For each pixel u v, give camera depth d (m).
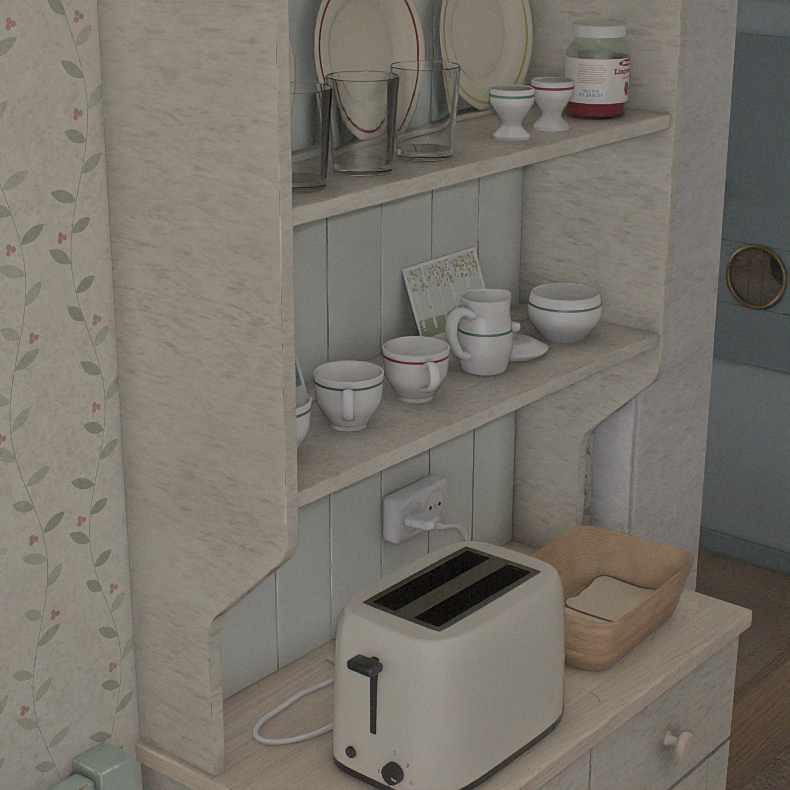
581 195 2.052
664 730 1.972
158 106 1.490
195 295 1.525
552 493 2.210
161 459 1.623
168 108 1.482
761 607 3.966
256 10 1.379
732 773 3.258
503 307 1.842
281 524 1.531
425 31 1.879
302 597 1.930
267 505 1.537
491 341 1.845
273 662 1.913
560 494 2.201
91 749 1.692
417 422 1.720
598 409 2.122
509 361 1.919
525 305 2.147
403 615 1.648
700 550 4.283
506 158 1.687
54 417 1.585
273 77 1.387
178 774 1.733
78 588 1.661
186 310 1.539
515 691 1.697
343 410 1.645
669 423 2.226
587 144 1.805
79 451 1.621
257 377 1.499
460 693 1.620
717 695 2.076
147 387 1.608
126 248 1.573
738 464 4.156
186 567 1.642
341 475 1.585
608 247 2.046
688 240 2.154
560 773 1.783
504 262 2.111
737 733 3.395
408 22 1.820
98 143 1.553
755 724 3.430
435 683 1.602
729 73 2.143
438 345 1.800
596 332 2.031
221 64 1.423
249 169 1.435
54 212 1.529
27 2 1.452
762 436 4.088
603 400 2.113
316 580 1.944
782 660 3.710
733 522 4.212
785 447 4.053
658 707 1.944
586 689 1.882
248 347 1.496
